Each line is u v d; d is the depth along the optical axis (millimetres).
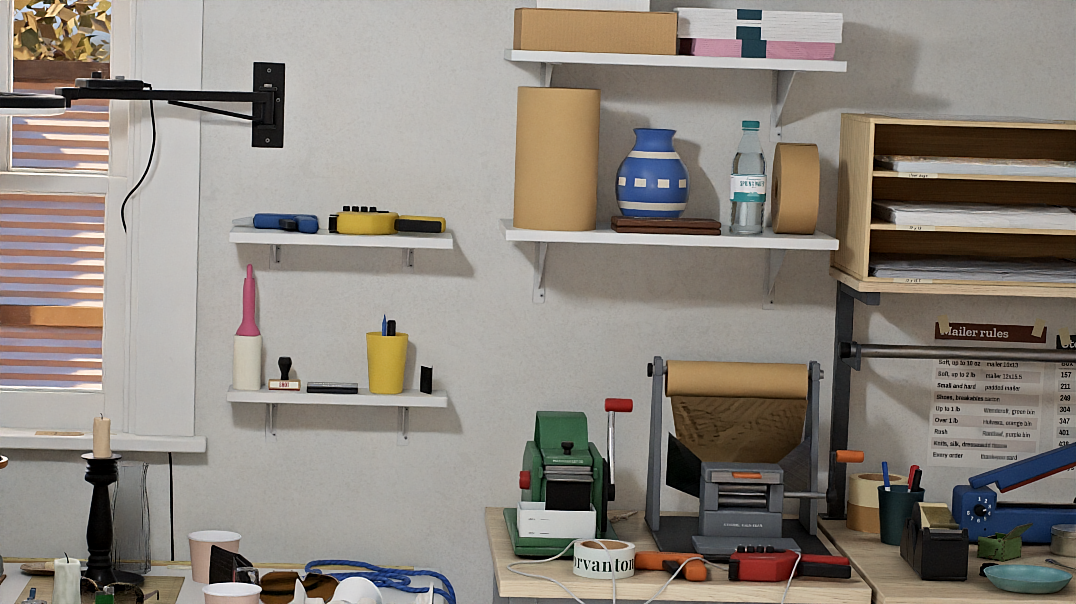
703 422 4883
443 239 4994
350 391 5064
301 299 5141
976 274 4847
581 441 4850
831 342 5204
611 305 5174
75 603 4555
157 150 5080
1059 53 5173
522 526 4663
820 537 4975
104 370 5191
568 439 4851
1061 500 5259
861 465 5231
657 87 5138
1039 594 4521
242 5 5081
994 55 5167
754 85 5148
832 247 4883
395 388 5081
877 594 4523
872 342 5209
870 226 4836
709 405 4887
